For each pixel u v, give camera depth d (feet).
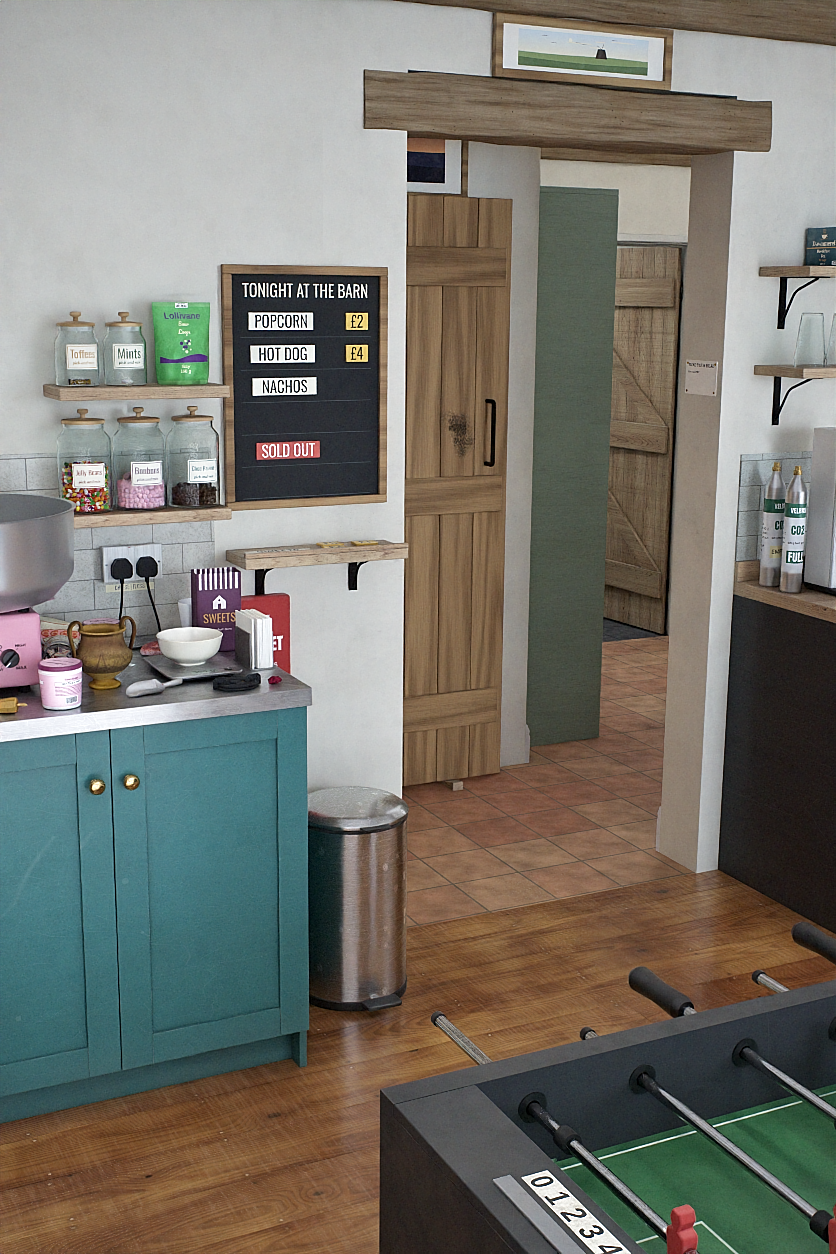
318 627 12.998
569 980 12.987
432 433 17.151
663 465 25.648
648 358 25.693
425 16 12.330
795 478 14.112
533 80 12.910
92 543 11.954
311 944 12.385
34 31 11.036
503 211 16.974
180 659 10.995
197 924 10.815
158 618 12.078
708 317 14.456
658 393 25.566
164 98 11.541
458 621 17.783
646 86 13.279
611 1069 5.765
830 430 14.012
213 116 11.732
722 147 13.798
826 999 6.200
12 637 10.327
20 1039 10.394
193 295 11.943
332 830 12.066
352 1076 11.364
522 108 12.828
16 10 10.953
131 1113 10.823
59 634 11.244
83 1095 10.911
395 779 13.637
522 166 17.332
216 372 12.150
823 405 14.947
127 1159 10.251
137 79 11.425
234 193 11.925
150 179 11.616
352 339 12.566
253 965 11.082
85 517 11.346
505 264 17.036
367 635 13.222
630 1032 5.887
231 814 10.761
